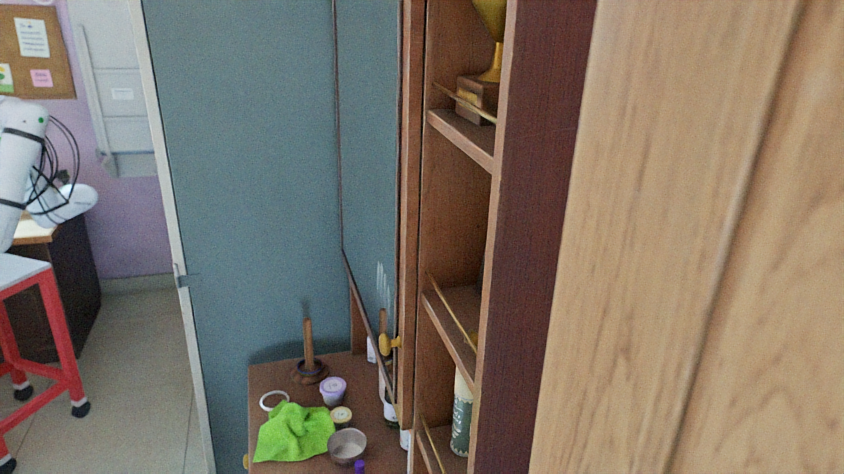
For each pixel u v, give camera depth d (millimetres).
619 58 283
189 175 1373
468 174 761
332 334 1670
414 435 927
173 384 2589
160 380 2612
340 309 1642
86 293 2899
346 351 1606
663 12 253
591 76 306
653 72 262
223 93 1319
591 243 322
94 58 2743
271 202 1456
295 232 1507
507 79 469
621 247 297
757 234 218
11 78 2722
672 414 266
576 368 351
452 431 879
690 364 253
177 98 1297
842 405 195
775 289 214
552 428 388
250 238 1480
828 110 189
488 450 640
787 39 196
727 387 240
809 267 200
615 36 285
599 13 295
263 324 1593
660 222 267
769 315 217
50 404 2458
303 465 1234
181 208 1399
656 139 264
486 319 564
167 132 1320
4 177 1865
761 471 229
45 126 1948
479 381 599
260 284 1540
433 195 759
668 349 264
